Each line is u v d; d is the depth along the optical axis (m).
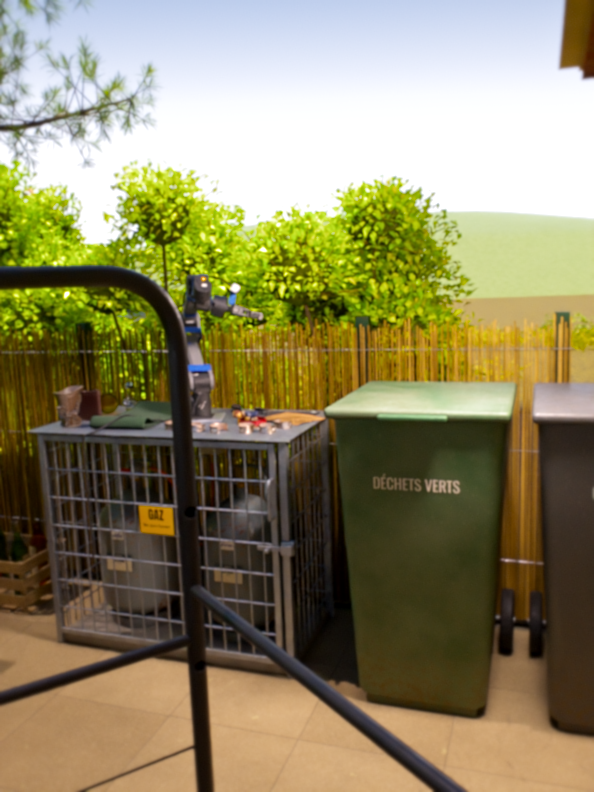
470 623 1.948
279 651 0.850
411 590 1.984
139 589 2.384
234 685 2.232
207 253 3.425
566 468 1.776
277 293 2.916
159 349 2.840
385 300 2.857
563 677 1.894
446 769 1.807
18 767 1.872
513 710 2.045
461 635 1.964
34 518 3.186
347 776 1.796
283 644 2.411
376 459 1.935
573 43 5.324
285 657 0.837
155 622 2.575
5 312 3.503
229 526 2.366
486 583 1.914
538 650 2.297
